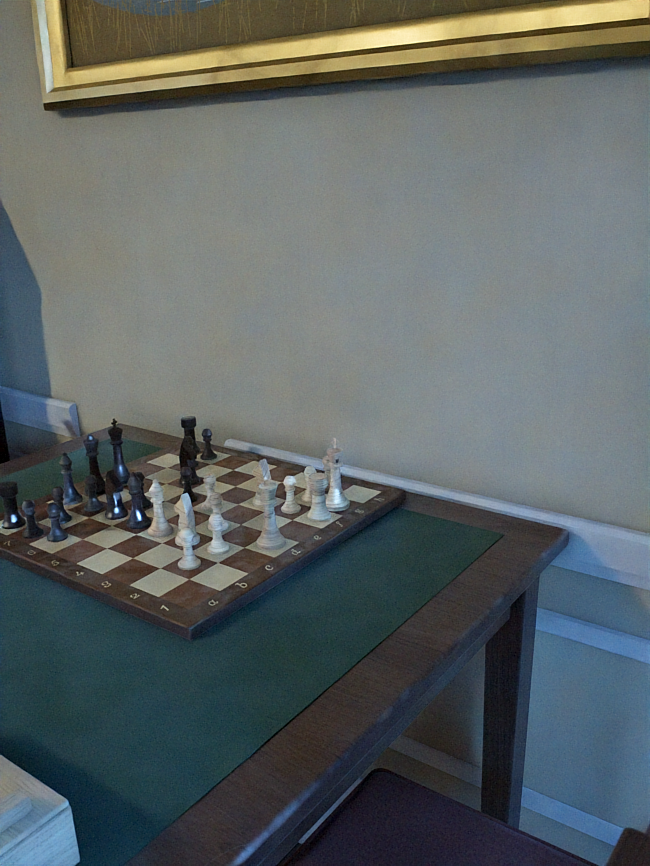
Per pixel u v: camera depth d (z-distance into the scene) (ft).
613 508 3.215
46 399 5.241
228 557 2.993
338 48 3.281
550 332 3.169
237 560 2.968
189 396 4.486
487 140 3.105
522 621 3.234
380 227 3.486
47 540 3.172
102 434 4.572
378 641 2.539
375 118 3.357
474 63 2.955
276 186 3.749
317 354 3.879
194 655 2.497
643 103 2.747
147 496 3.560
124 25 3.999
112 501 3.340
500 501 3.492
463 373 3.445
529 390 3.289
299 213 3.715
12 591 2.904
